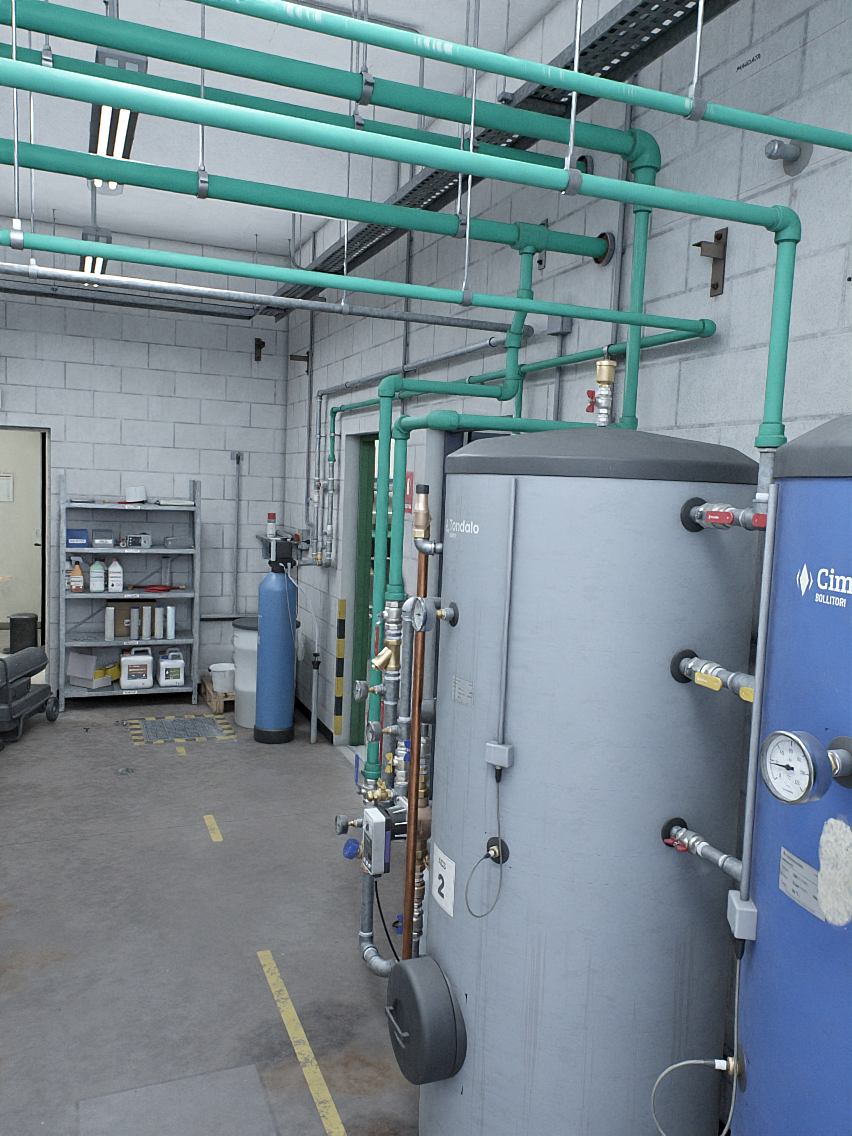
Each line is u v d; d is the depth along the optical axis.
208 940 3.545
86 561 7.105
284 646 6.121
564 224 3.367
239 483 7.483
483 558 2.011
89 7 3.627
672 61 2.783
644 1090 1.992
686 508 1.877
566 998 1.967
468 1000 2.089
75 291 6.555
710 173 2.613
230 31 3.755
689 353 2.690
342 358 6.045
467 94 4.186
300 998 3.179
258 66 2.222
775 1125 1.179
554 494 1.895
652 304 2.860
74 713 6.736
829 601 1.087
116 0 2.892
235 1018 3.050
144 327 7.096
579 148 3.274
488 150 3.061
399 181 5.028
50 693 6.601
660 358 2.819
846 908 1.058
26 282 6.469
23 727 6.329
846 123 2.167
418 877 2.650
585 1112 1.983
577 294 3.277
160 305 6.767
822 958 1.094
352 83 2.307
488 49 3.806
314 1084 2.739
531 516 1.922
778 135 1.497
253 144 4.734
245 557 7.562
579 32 1.465
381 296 5.305
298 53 3.915
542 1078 1.995
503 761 1.961
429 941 2.268
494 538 1.984
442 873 2.173
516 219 3.724
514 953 2.003
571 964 1.959
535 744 1.949
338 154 4.900
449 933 2.144
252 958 3.426
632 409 2.719
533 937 1.980
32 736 6.126
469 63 1.286
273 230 6.692
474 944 2.069
